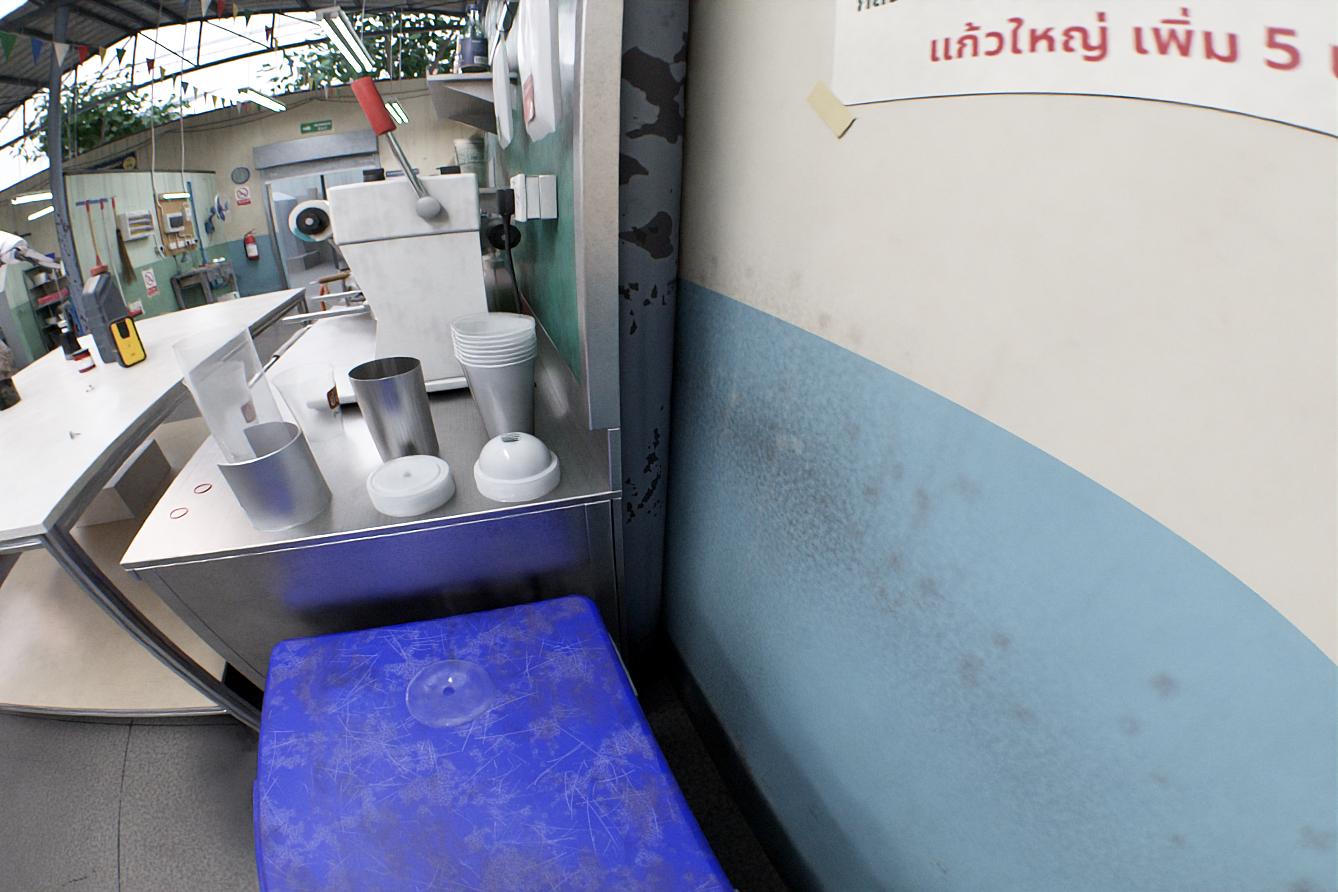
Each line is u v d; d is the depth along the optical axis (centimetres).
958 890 27.2
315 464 51.3
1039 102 16.1
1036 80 15.4
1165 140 11.6
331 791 34.3
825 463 41.7
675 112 45.0
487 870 29.8
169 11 216.4
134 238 278.1
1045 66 14.5
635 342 60.5
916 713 34.3
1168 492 16.4
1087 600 20.7
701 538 74.0
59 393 83.9
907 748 35.5
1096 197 16.0
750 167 40.7
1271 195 8.5
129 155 339.8
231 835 60.6
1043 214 18.9
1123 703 18.0
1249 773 9.6
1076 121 15.0
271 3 292.3
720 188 46.6
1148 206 13.9
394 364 60.4
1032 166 18.3
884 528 36.0
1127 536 18.5
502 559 58.8
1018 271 21.4
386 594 56.1
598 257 40.8
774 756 63.1
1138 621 17.8
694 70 43.8
